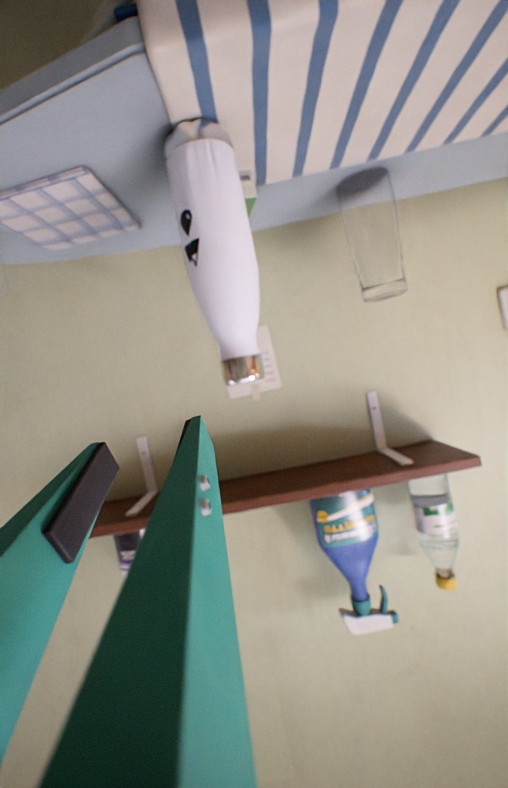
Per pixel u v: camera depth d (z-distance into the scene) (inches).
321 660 27.48
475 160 20.96
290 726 27.78
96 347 27.53
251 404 27.08
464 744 27.13
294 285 26.62
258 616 27.61
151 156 15.17
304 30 10.69
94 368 27.60
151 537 2.17
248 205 18.30
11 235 19.09
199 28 10.21
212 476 3.29
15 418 28.06
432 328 26.22
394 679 27.24
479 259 25.88
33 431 28.02
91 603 28.26
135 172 16.02
